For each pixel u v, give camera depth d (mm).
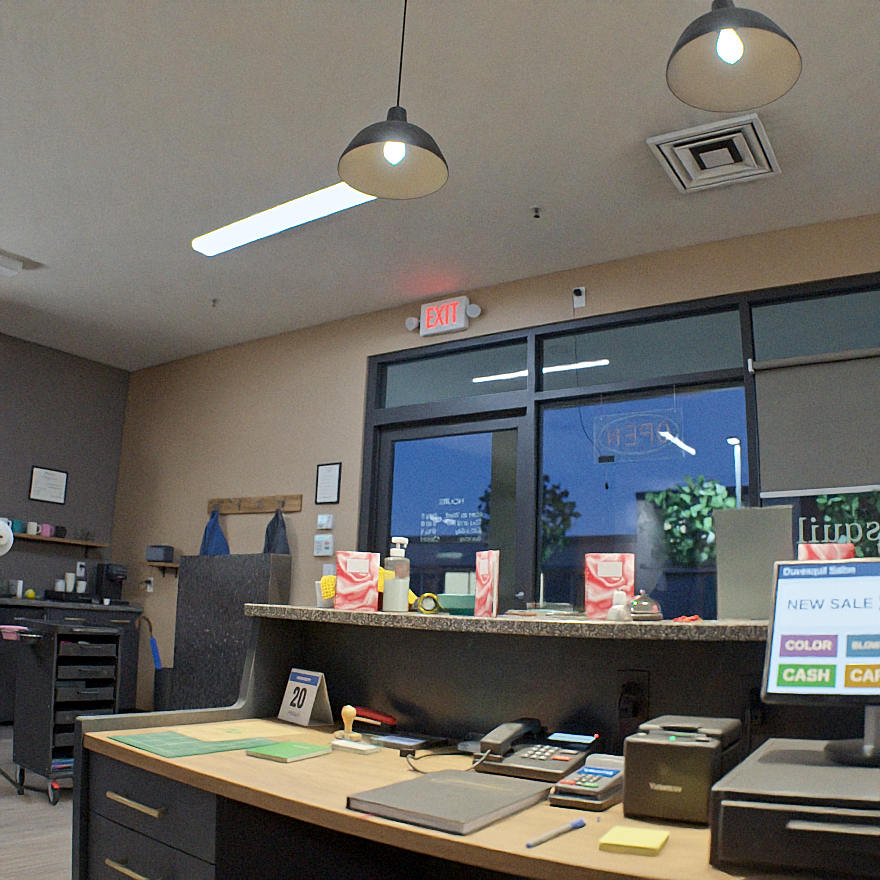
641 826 1017
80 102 2734
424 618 1619
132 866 1332
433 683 1785
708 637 1285
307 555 4908
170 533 5750
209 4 2242
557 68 2545
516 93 2705
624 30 2320
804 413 3376
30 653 3434
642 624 1357
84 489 6019
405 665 1838
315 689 1835
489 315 4467
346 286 4584
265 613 1882
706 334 5538
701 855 876
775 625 1066
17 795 3244
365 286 4577
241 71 2597
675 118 2781
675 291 3844
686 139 2876
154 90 2688
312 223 3790
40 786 3455
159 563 5479
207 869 1218
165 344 5740
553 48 2440
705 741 1037
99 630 3450
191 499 5676
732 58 1411
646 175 3210
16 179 3287
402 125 1791
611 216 3599
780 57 1425
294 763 1379
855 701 938
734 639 1259
